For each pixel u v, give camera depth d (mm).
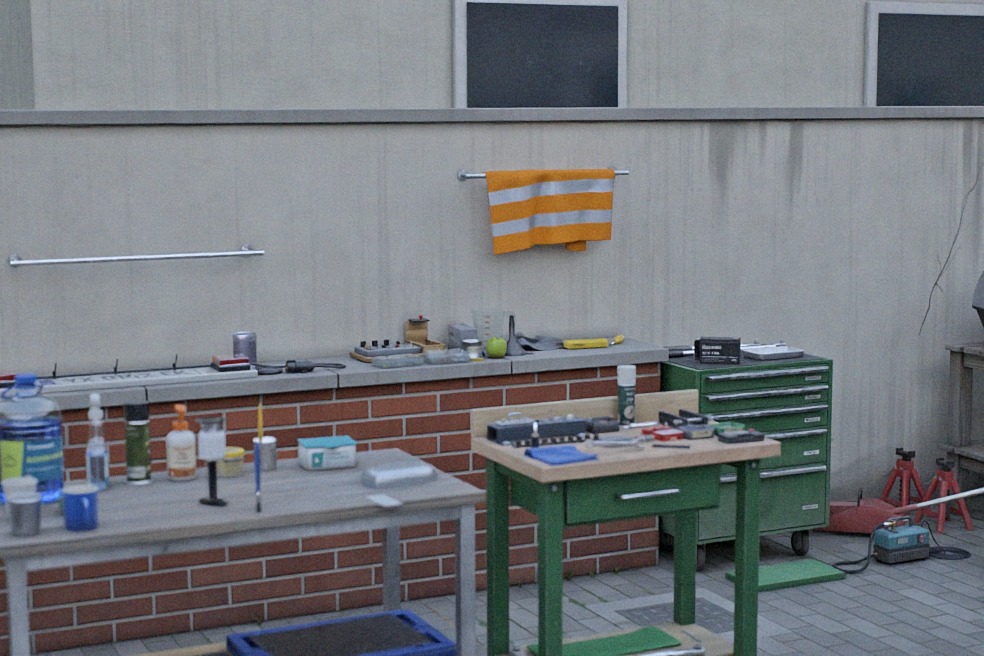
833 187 6810
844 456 7003
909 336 7076
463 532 4149
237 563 5516
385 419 5685
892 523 6239
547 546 4317
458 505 4113
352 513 3992
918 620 5574
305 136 5803
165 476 4328
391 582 4654
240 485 4222
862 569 6132
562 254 6301
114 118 5479
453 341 6039
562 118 6197
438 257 6079
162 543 3820
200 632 5474
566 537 6054
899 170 6946
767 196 6674
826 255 6836
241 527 3873
